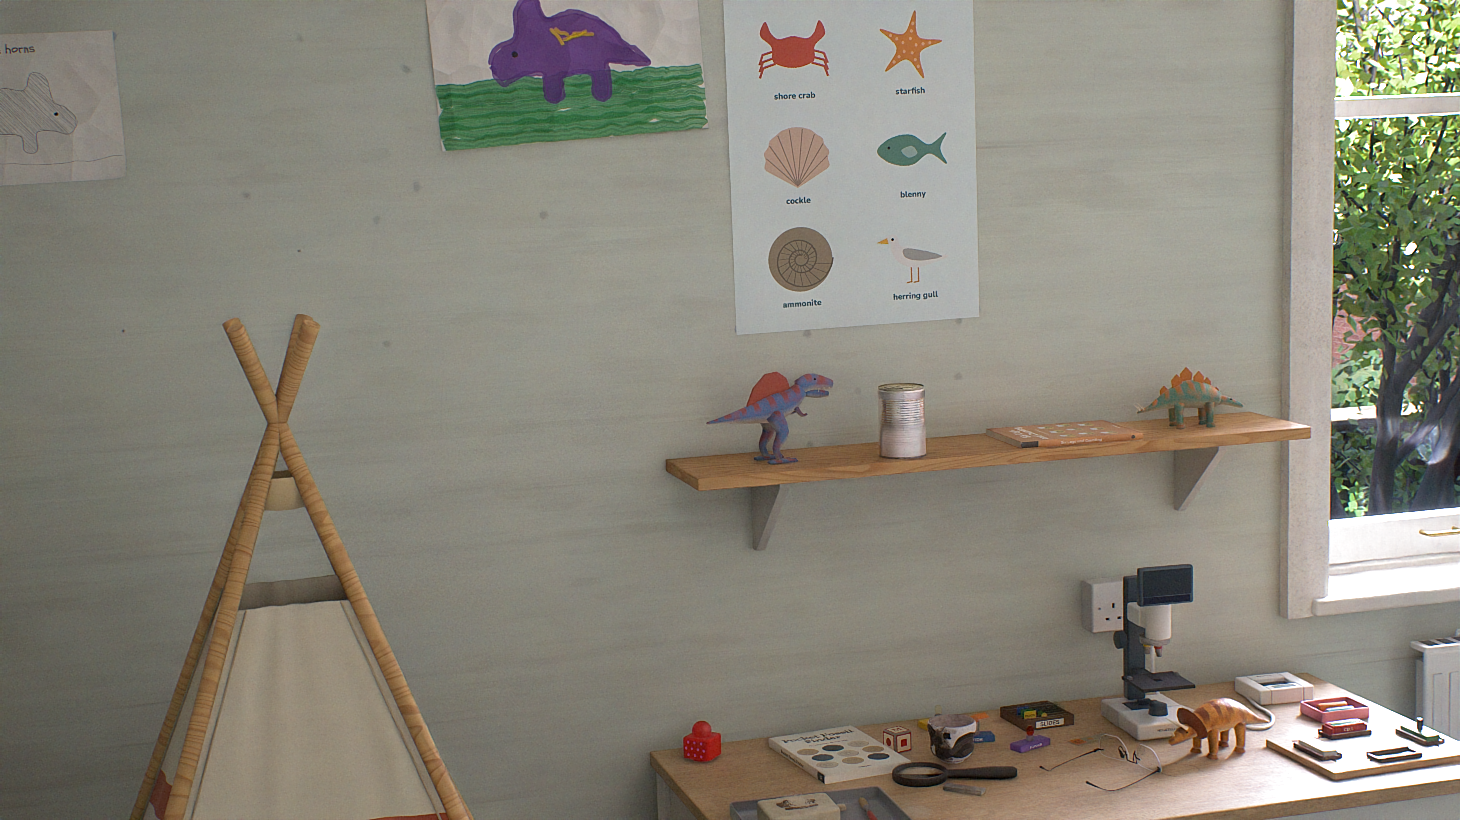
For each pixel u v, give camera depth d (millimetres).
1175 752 3249
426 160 3129
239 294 3077
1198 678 3637
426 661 3234
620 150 3213
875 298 3366
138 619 3099
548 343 3221
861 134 3321
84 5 2962
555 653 3293
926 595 3465
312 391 3127
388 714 2527
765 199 3289
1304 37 3497
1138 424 3493
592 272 3226
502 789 3298
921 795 3085
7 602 3042
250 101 3044
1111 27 3422
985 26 3358
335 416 3142
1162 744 3291
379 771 2518
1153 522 3570
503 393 3212
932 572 3463
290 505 2552
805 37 3272
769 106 3270
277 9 3038
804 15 3267
